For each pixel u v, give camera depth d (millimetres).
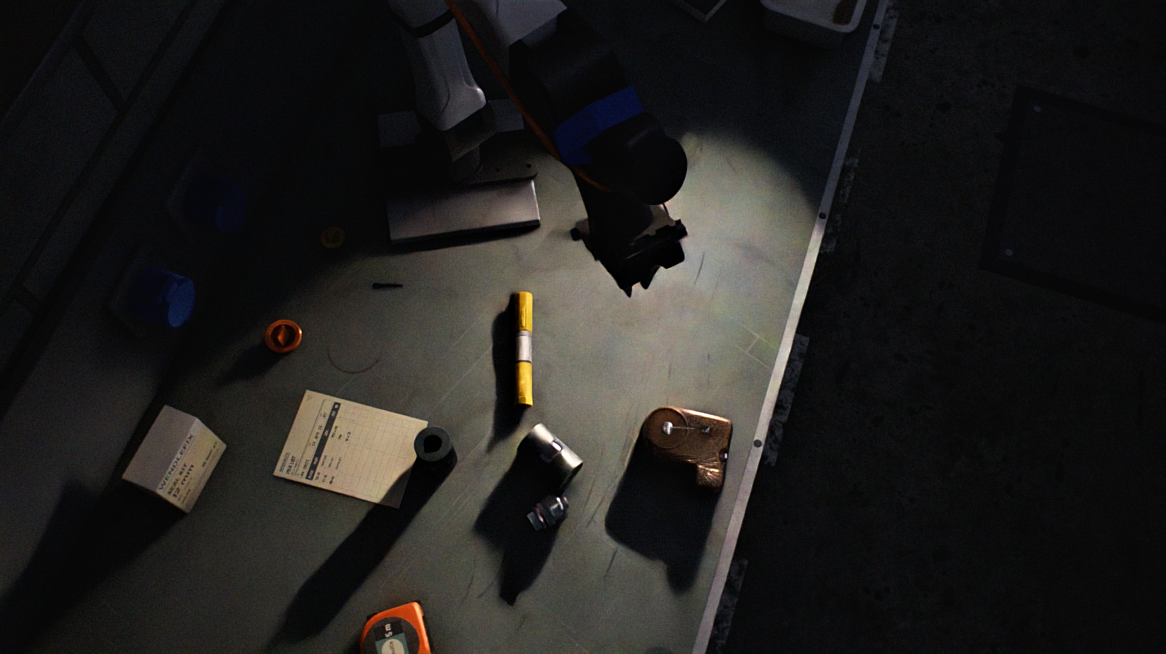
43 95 886
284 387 1211
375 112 1363
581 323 1254
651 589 1132
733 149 1357
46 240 952
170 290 1055
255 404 1202
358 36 1410
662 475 1183
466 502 1164
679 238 932
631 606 1125
